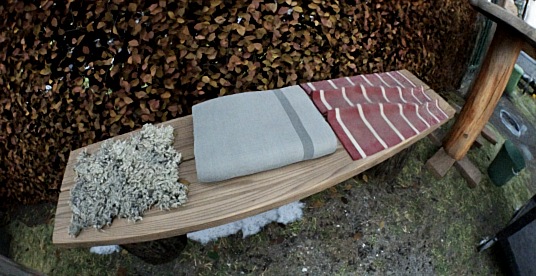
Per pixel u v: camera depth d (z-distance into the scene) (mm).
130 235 364
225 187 474
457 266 517
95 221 353
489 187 778
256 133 502
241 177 495
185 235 772
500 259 416
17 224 566
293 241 781
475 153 1013
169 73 709
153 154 517
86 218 354
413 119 624
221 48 692
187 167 515
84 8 495
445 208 774
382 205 863
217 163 448
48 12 321
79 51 573
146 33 554
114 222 380
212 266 696
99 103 616
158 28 616
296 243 773
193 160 531
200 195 457
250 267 699
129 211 395
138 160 509
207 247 758
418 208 814
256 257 732
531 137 1027
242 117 546
